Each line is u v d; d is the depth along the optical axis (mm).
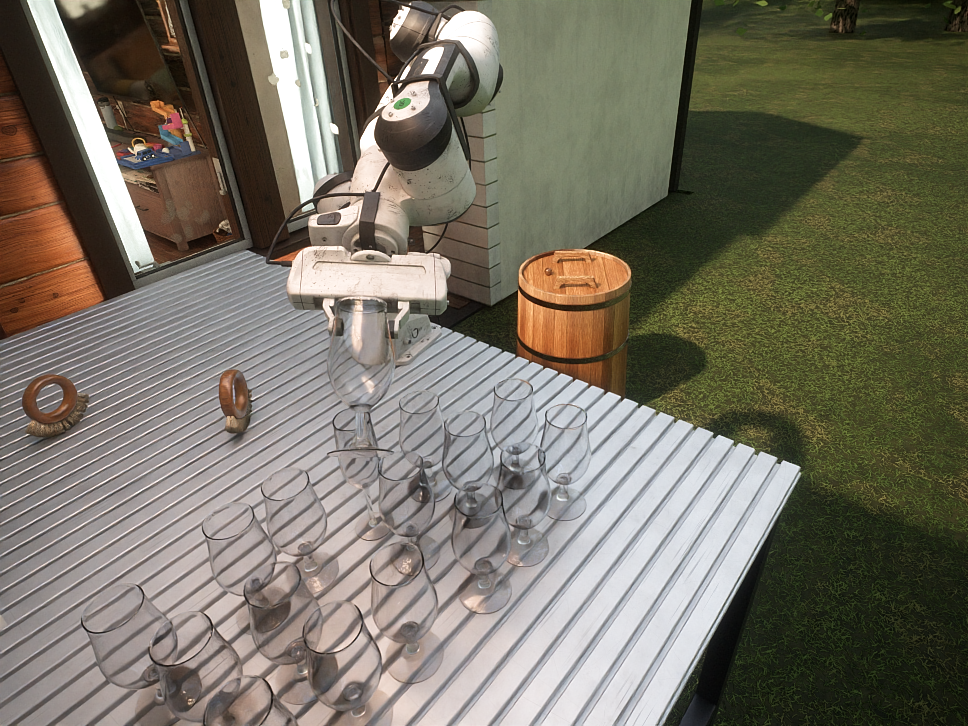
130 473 1090
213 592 873
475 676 753
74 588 898
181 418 1219
